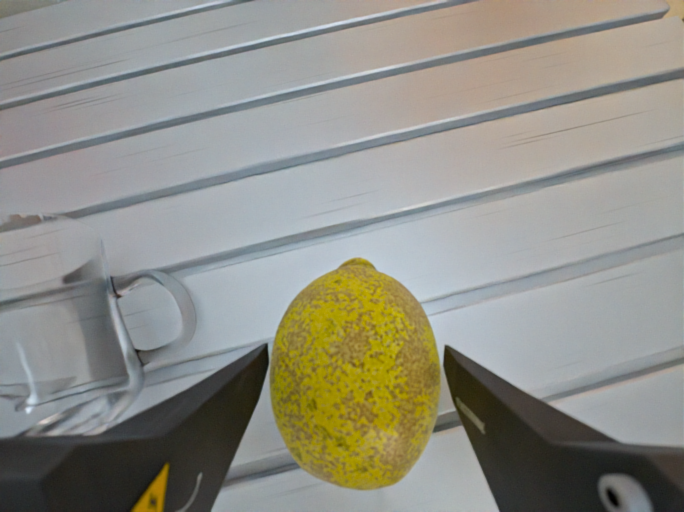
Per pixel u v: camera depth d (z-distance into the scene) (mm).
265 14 249
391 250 181
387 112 212
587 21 230
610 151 195
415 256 179
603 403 151
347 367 95
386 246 182
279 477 148
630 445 55
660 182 186
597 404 151
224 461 87
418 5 244
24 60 247
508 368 158
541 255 176
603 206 183
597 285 169
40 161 214
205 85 228
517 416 72
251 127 214
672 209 181
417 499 143
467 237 181
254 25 245
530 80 215
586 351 159
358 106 215
